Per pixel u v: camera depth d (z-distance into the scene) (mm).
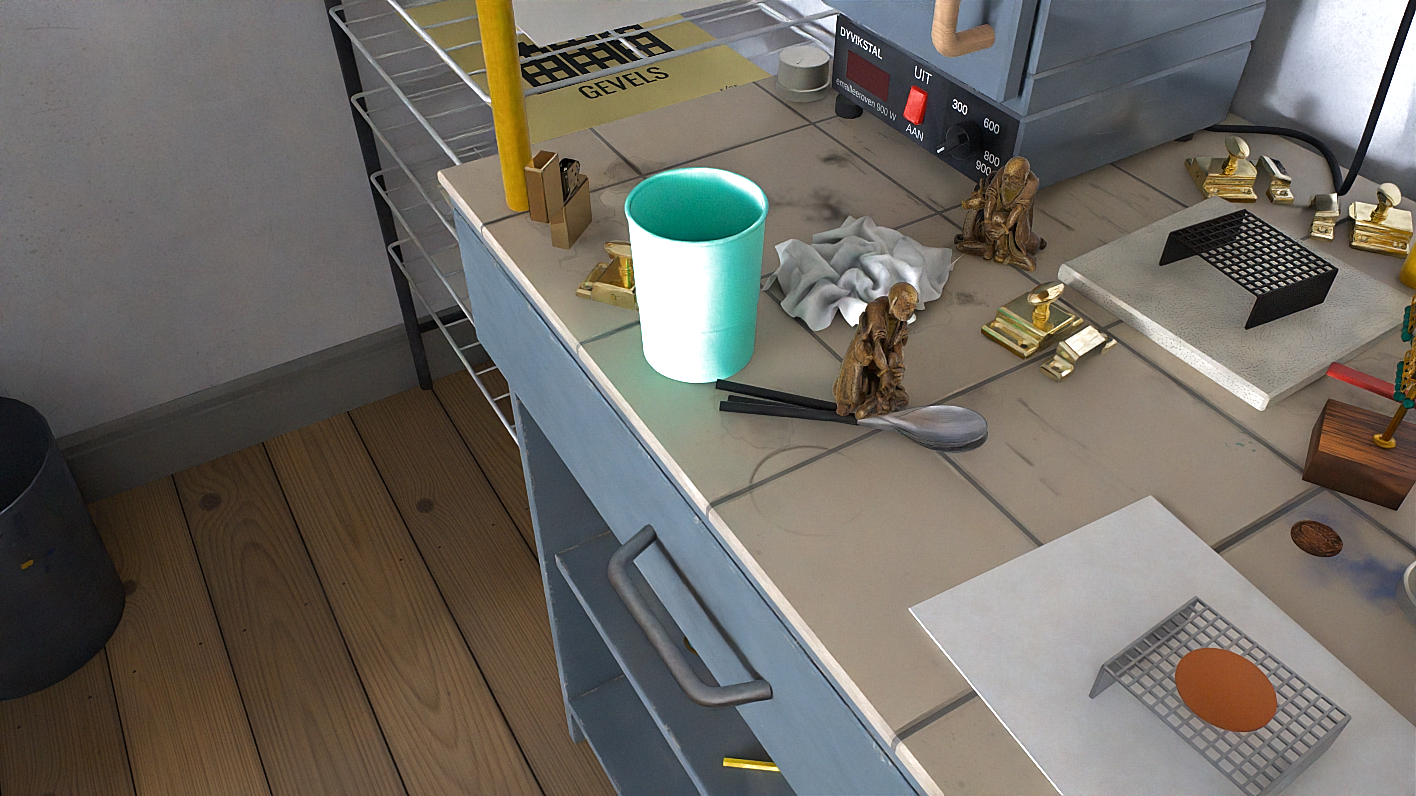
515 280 716
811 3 1313
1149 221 721
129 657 1418
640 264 562
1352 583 495
